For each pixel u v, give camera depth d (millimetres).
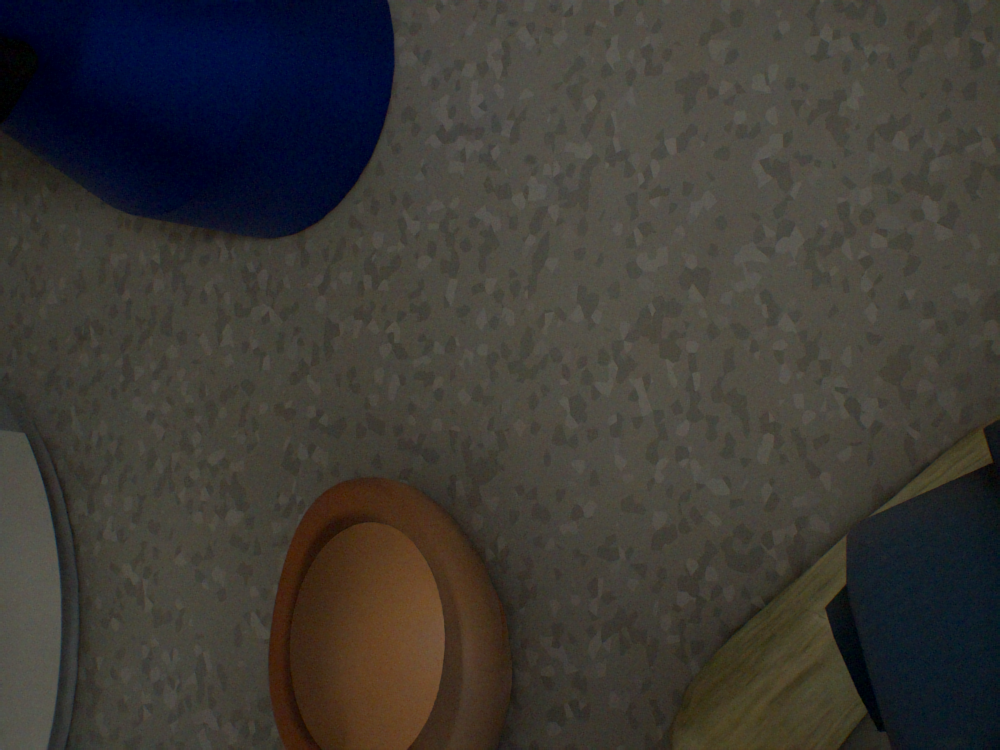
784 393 278
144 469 350
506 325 307
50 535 353
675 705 284
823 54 279
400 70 323
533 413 303
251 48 309
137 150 310
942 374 265
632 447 292
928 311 267
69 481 360
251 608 332
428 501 298
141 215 323
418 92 321
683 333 288
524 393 304
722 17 289
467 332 311
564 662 296
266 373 335
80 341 362
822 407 275
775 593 276
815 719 258
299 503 328
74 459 360
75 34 300
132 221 357
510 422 305
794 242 279
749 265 283
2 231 377
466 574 291
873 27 275
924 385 266
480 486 307
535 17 309
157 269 352
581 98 302
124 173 313
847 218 275
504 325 307
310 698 305
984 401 261
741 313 283
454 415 311
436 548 293
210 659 337
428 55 320
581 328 299
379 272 322
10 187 377
